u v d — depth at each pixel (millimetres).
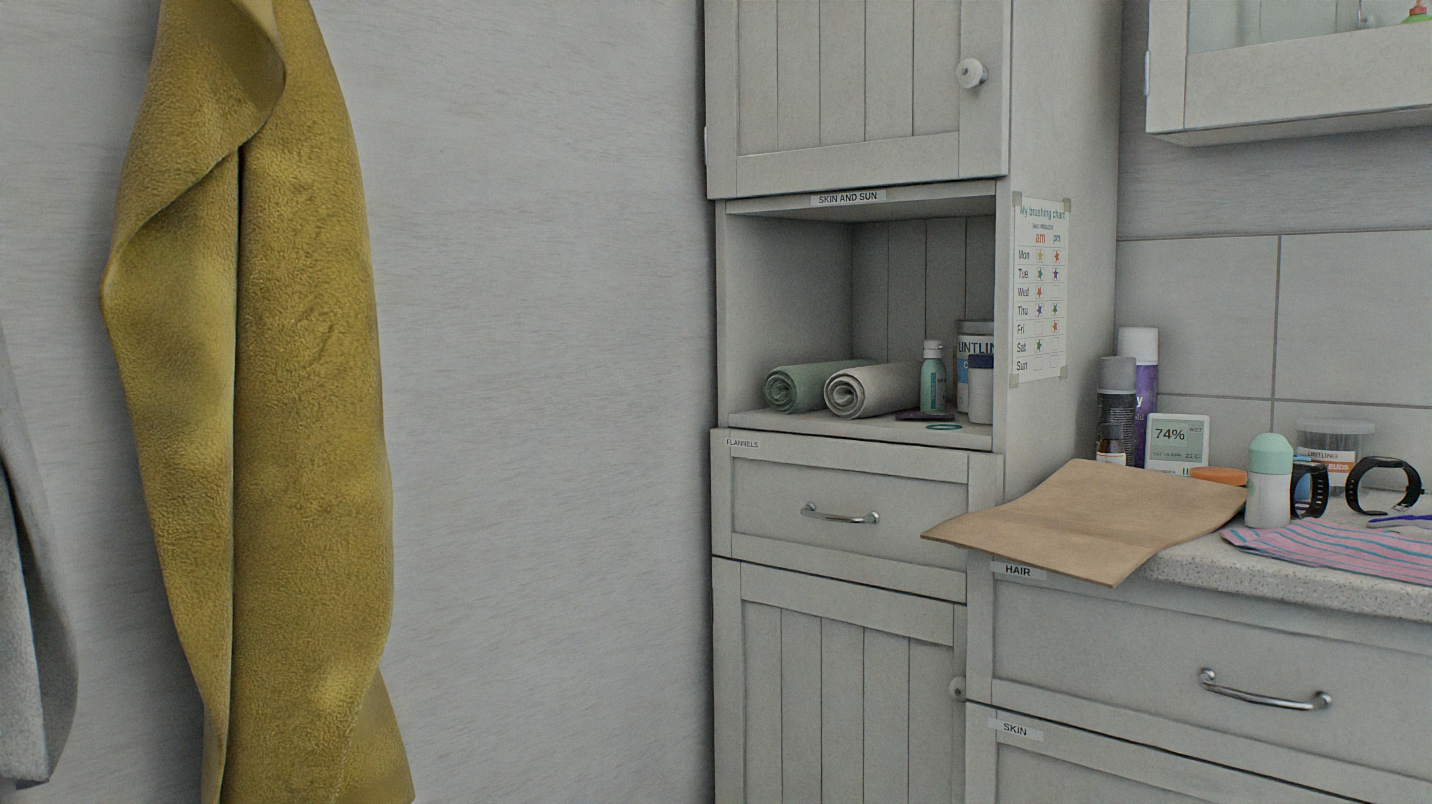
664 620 1459
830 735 1398
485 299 1198
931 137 1220
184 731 971
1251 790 979
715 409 1515
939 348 1426
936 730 1294
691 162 1445
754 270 1506
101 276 896
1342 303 1280
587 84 1295
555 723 1317
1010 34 1169
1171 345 1412
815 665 1404
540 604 1287
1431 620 853
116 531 917
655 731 1459
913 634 1295
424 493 1152
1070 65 1288
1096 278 1391
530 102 1230
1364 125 1206
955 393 1512
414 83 1113
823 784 1413
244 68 861
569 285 1292
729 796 1515
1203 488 1147
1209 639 997
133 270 868
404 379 1125
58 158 866
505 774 1262
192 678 974
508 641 1253
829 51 1305
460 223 1167
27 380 859
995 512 1148
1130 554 982
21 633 739
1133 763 1047
